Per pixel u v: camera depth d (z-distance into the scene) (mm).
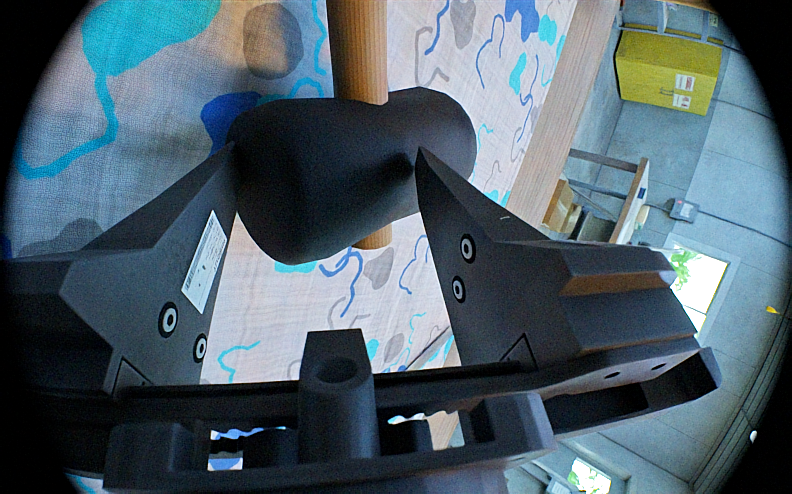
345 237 115
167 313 74
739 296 3877
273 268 169
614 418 68
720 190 4052
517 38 260
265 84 132
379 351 276
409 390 56
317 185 99
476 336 96
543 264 65
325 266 195
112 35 88
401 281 262
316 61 145
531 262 68
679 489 3831
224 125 126
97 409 56
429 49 193
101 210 105
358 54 117
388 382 69
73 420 53
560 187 2226
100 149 98
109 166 102
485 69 242
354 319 235
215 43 112
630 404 74
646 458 4393
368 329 252
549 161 425
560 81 362
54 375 50
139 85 100
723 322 3977
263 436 51
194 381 90
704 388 70
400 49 177
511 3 236
